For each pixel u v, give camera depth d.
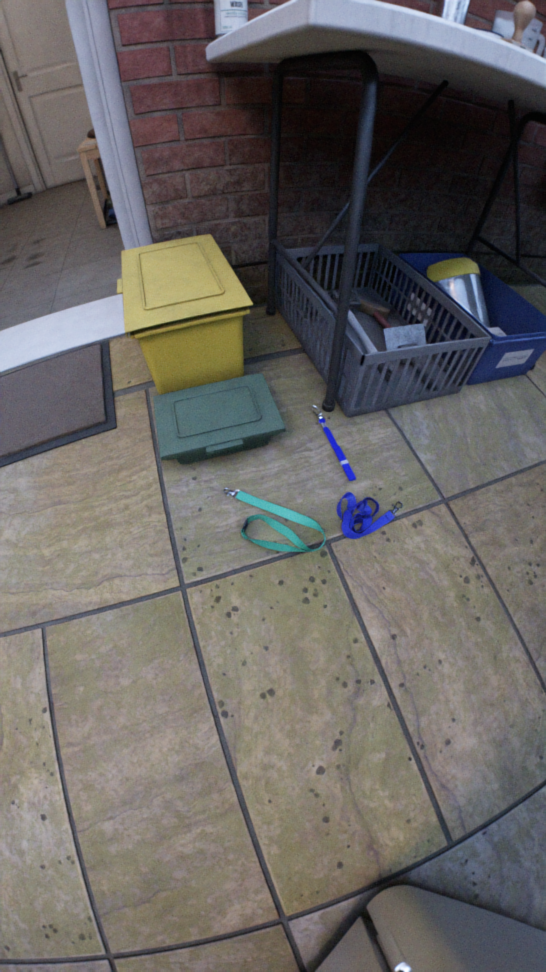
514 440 0.824
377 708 0.516
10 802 0.404
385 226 0.994
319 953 0.308
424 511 0.712
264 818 0.426
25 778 0.428
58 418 0.824
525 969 0.170
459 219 1.018
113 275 1.282
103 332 1.050
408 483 0.748
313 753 0.480
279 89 0.518
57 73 1.726
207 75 0.528
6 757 0.443
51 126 2.066
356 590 0.625
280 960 0.302
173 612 0.600
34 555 0.646
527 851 0.368
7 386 0.899
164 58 0.472
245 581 0.632
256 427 0.722
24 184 2.352
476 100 0.658
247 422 0.725
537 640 0.563
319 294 0.690
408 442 0.815
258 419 0.729
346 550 0.666
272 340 1.010
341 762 0.472
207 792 0.446
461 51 0.234
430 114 0.691
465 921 0.260
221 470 0.761
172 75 0.508
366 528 0.696
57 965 0.266
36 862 0.356
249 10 0.424
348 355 0.970
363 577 0.638
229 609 0.604
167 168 0.685
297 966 0.296
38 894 0.328
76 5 0.421
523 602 0.604
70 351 0.992
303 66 0.403
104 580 0.626
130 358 0.970
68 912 0.320
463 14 0.389
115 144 0.712
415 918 0.263
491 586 0.628
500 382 0.945
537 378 0.970
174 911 0.340
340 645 0.573
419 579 0.635
